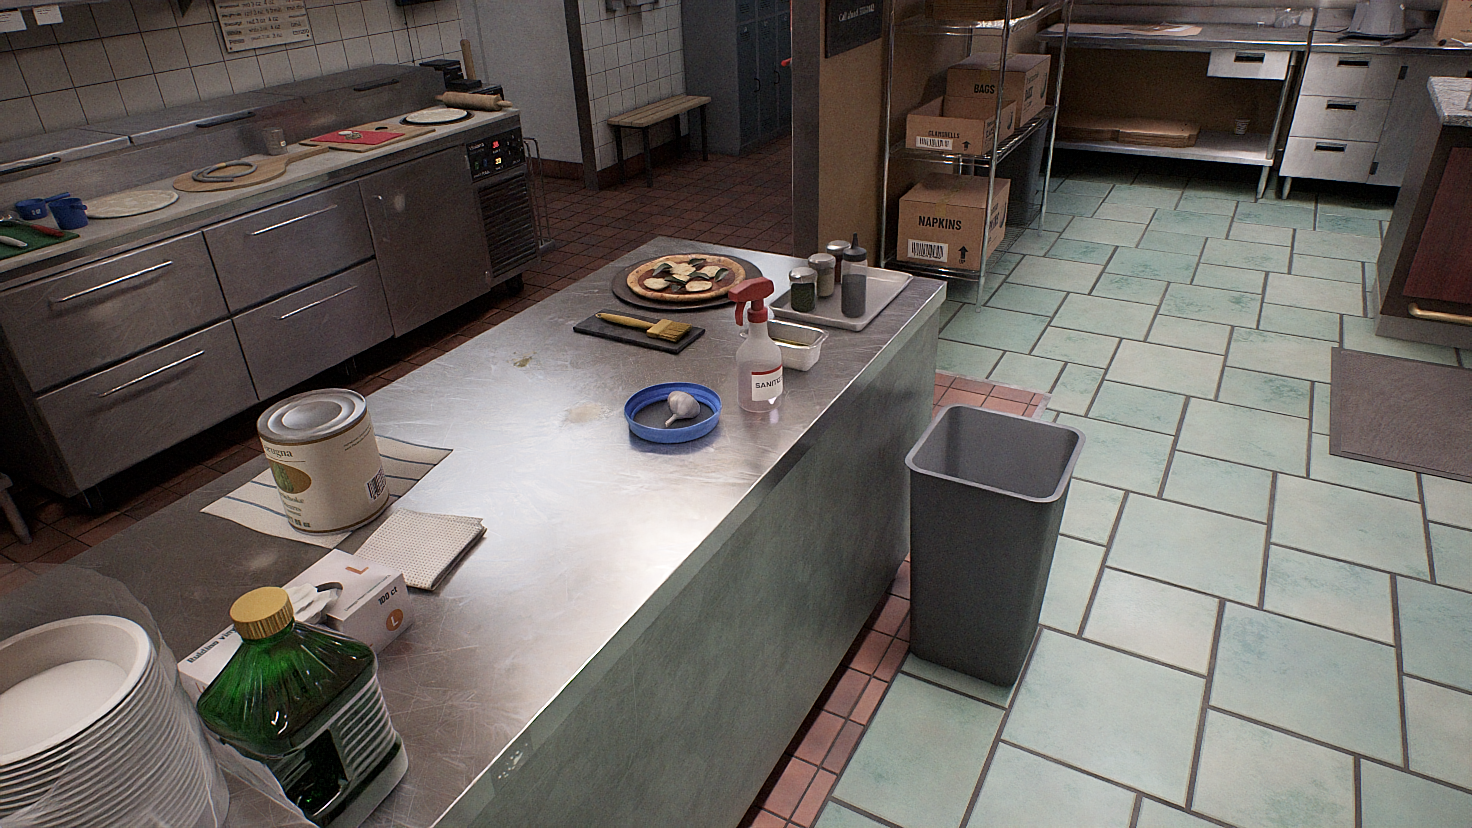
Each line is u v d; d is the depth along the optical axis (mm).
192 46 3788
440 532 1416
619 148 6320
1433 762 2073
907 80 4315
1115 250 4962
